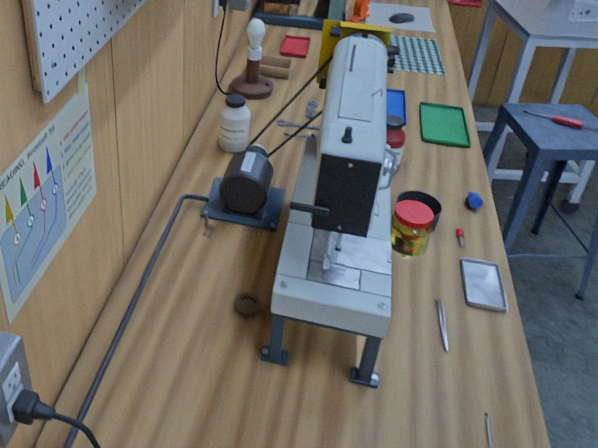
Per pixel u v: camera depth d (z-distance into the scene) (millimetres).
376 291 948
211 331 1086
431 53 2094
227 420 942
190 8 1437
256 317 1114
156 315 1115
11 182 732
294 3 2258
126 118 1108
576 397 1971
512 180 2967
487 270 1219
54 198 857
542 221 2593
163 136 1371
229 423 938
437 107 1773
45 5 702
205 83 1721
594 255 2233
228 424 937
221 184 1306
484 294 1165
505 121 2255
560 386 2005
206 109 1753
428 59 2053
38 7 686
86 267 1022
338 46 1173
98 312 1116
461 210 1380
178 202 1354
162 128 1353
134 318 1109
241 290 1169
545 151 2033
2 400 680
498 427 938
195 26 1510
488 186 1457
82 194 955
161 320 1105
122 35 1026
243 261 1235
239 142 1551
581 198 2853
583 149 2029
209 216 1344
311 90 1858
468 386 998
